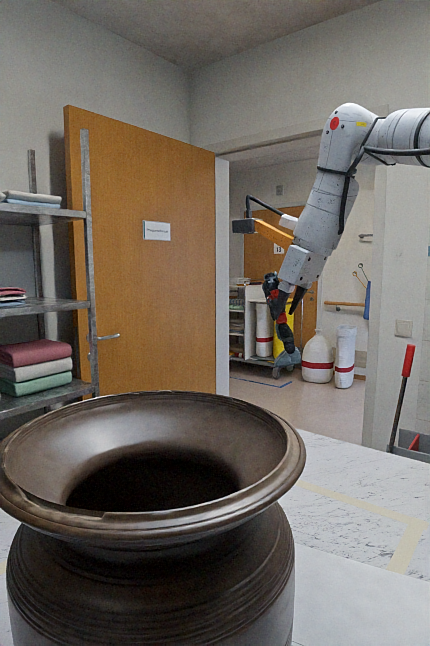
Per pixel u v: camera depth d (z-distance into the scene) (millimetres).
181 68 2534
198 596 284
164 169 2211
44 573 303
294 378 4832
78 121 1772
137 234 2104
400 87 1837
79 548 312
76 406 460
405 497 839
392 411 2050
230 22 2033
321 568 643
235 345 5411
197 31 2116
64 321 2054
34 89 1812
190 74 2590
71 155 1763
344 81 1993
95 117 1838
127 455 461
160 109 2429
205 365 2655
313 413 3690
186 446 467
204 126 2572
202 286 2559
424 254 1869
